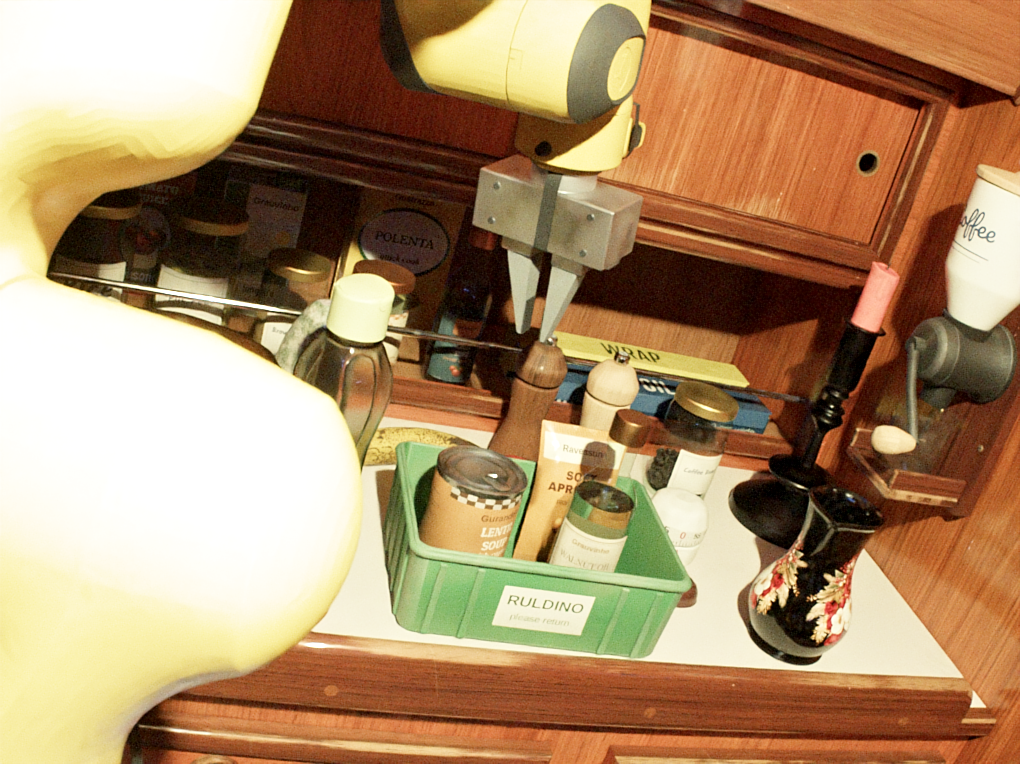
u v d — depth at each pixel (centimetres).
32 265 37.3
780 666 100.8
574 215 90.9
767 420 138.2
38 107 30.5
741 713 92.6
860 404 131.9
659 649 98.3
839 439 135.0
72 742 36.2
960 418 112.2
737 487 127.8
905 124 122.3
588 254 91.6
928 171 122.7
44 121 30.9
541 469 102.6
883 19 102.5
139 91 31.3
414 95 108.7
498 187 93.0
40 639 32.5
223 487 31.6
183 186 125.2
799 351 146.4
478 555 87.7
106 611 31.9
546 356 114.8
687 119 116.9
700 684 89.9
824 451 137.8
